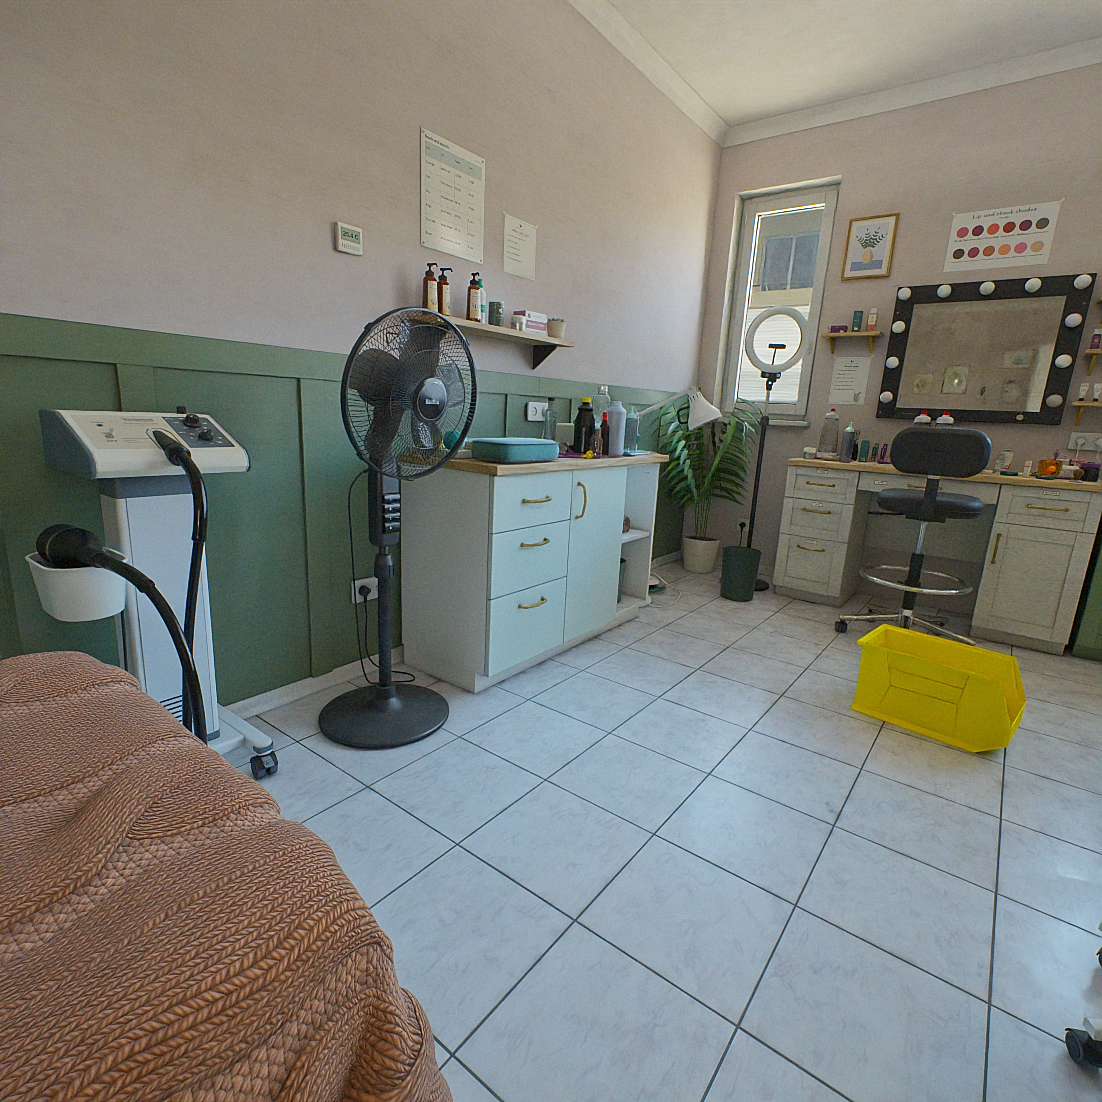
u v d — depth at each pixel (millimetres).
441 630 2186
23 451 1387
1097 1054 979
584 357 3013
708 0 2560
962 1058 994
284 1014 399
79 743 613
